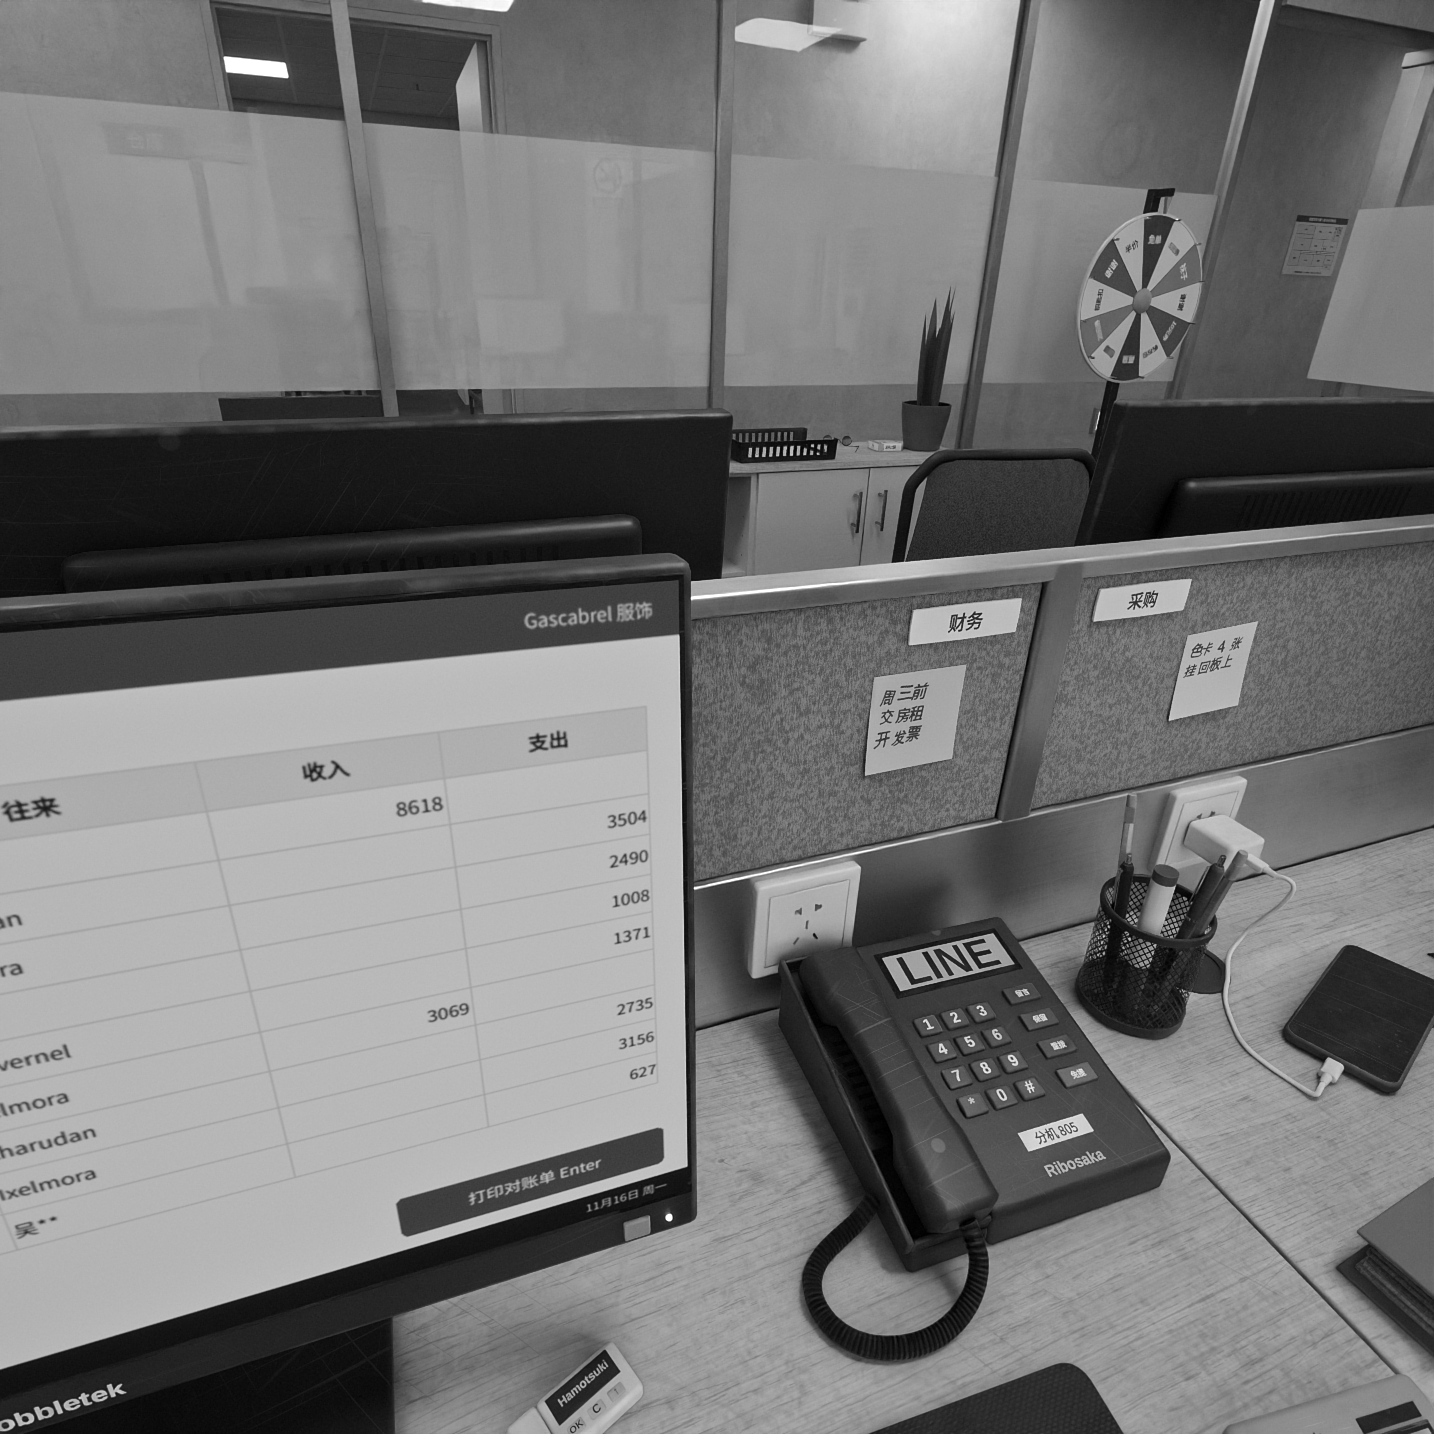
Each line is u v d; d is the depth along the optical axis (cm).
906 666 60.5
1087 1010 70.2
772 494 278.1
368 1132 34.7
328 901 30.8
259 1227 34.6
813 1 355.6
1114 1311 49.6
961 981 64.6
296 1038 32.2
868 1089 57.8
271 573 57.5
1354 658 79.2
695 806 59.0
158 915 29.0
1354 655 79.0
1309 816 86.7
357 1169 35.1
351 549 59.0
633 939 35.7
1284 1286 51.2
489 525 62.9
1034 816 71.5
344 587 27.6
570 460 64.5
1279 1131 60.7
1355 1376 47.0
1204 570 67.2
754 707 57.3
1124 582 64.7
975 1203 49.5
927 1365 46.9
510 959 34.1
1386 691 83.3
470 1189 37.4
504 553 63.1
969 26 385.3
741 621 54.2
